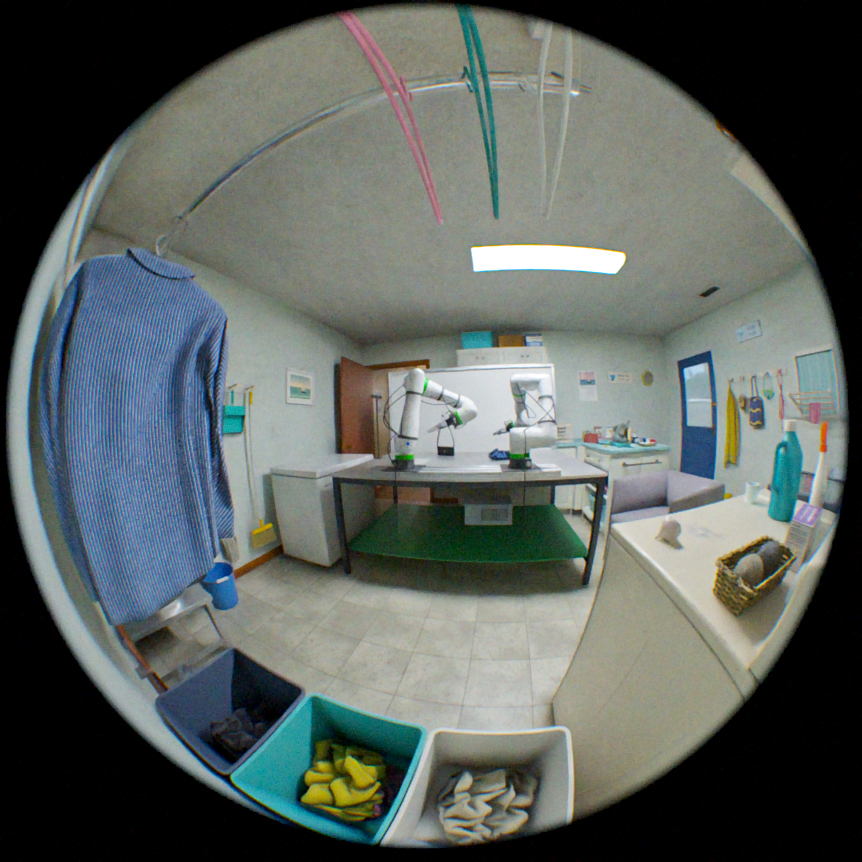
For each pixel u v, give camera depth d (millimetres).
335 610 1324
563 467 1669
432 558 1674
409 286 2135
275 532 2002
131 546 212
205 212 715
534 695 625
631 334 2933
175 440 373
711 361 1757
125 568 179
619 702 208
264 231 1090
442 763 266
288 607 1269
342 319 2782
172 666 395
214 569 1216
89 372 150
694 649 118
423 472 1627
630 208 811
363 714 321
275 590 1425
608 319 2583
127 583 171
